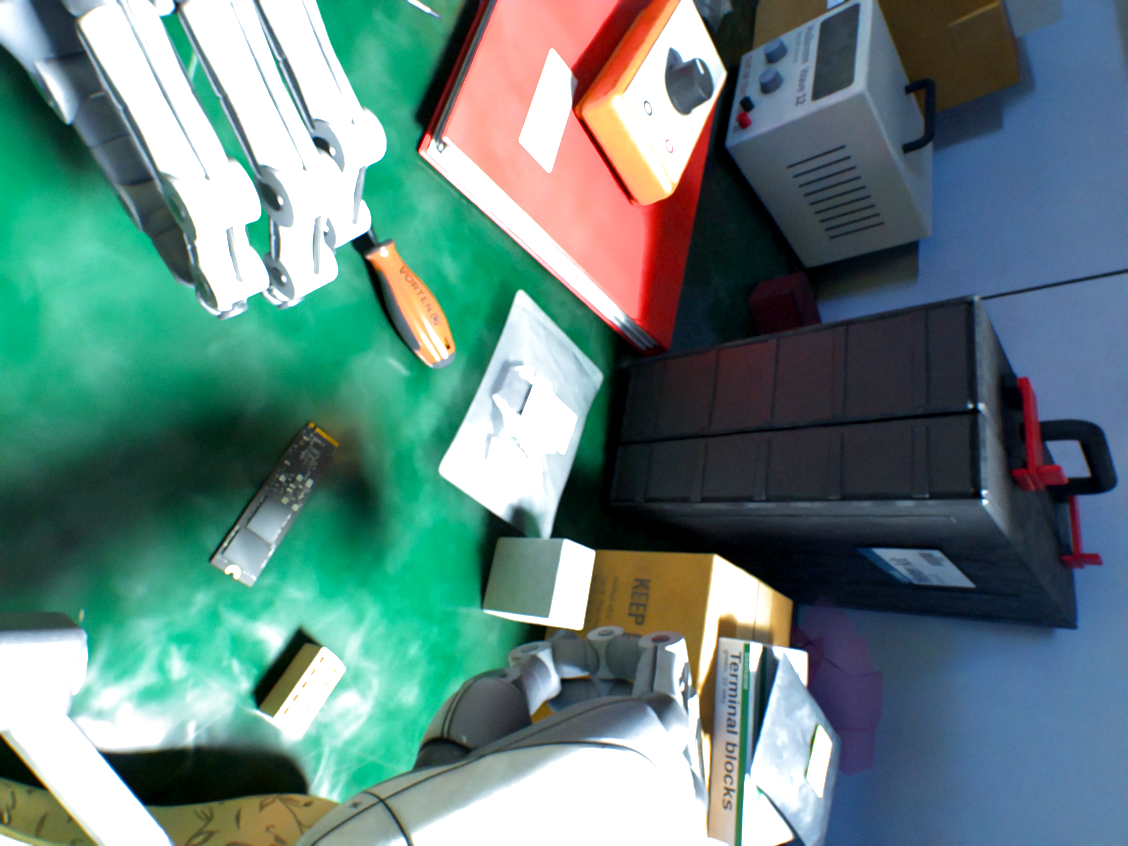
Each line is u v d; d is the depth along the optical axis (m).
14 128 0.255
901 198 0.704
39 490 0.248
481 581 0.402
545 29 0.464
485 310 0.429
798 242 0.798
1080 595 0.600
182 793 0.273
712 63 0.555
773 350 0.446
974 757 0.603
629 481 0.484
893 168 0.674
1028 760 0.578
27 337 0.251
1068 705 0.575
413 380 0.381
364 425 0.354
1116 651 0.569
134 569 0.268
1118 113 0.747
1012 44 0.732
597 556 0.435
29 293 0.253
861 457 0.379
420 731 0.359
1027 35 0.862
